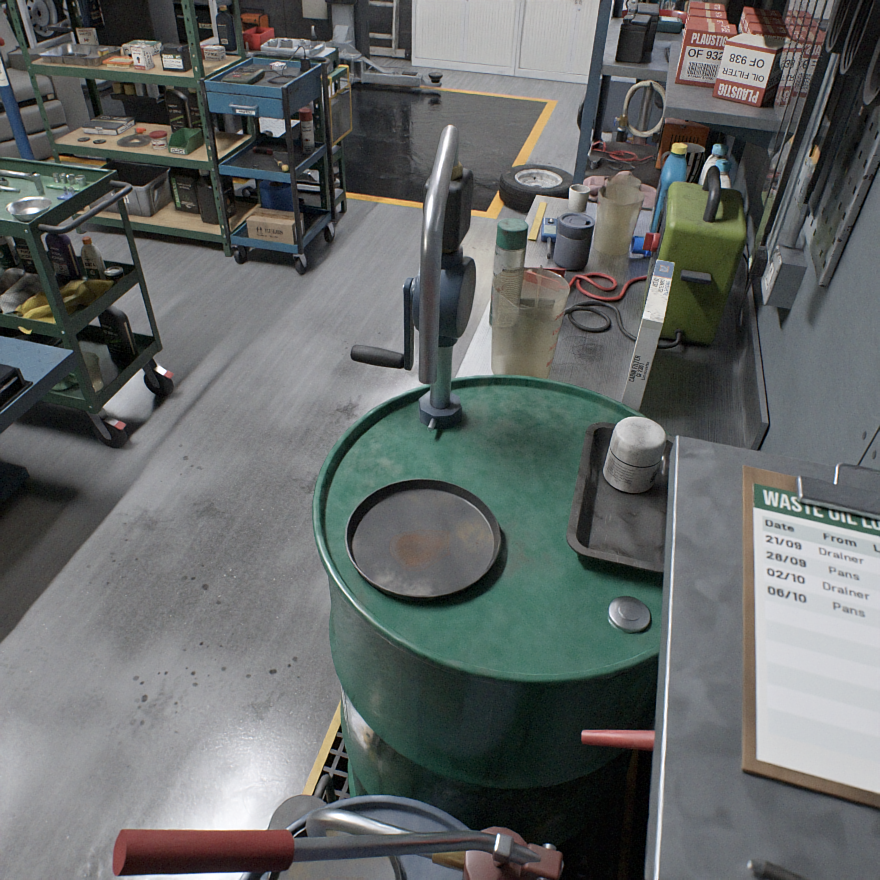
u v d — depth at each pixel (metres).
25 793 1.648
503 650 0.837
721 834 0.327
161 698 1.847
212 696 1.856
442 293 0.954
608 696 0.872
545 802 1.064
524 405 1.188
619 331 1.580
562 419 1.163
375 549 0.943
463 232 0.931
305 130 3.382
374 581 0.904
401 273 3.601
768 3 1.939
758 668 0.390
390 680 0.928
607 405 1.184
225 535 2.274
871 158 0.915
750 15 1.591
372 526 0.974
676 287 1.467
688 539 0.465
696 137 2.322
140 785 1.675
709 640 0.407
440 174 0.722
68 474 2.460
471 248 3.832
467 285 0.985
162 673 1.901
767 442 1.210
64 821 1.605
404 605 0.881
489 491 1.034
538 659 0.829
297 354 3.041
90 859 1.547
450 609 0.879
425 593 0.892
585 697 0.853
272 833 0.489
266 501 2.391
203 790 1.673
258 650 1.964
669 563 0.455
